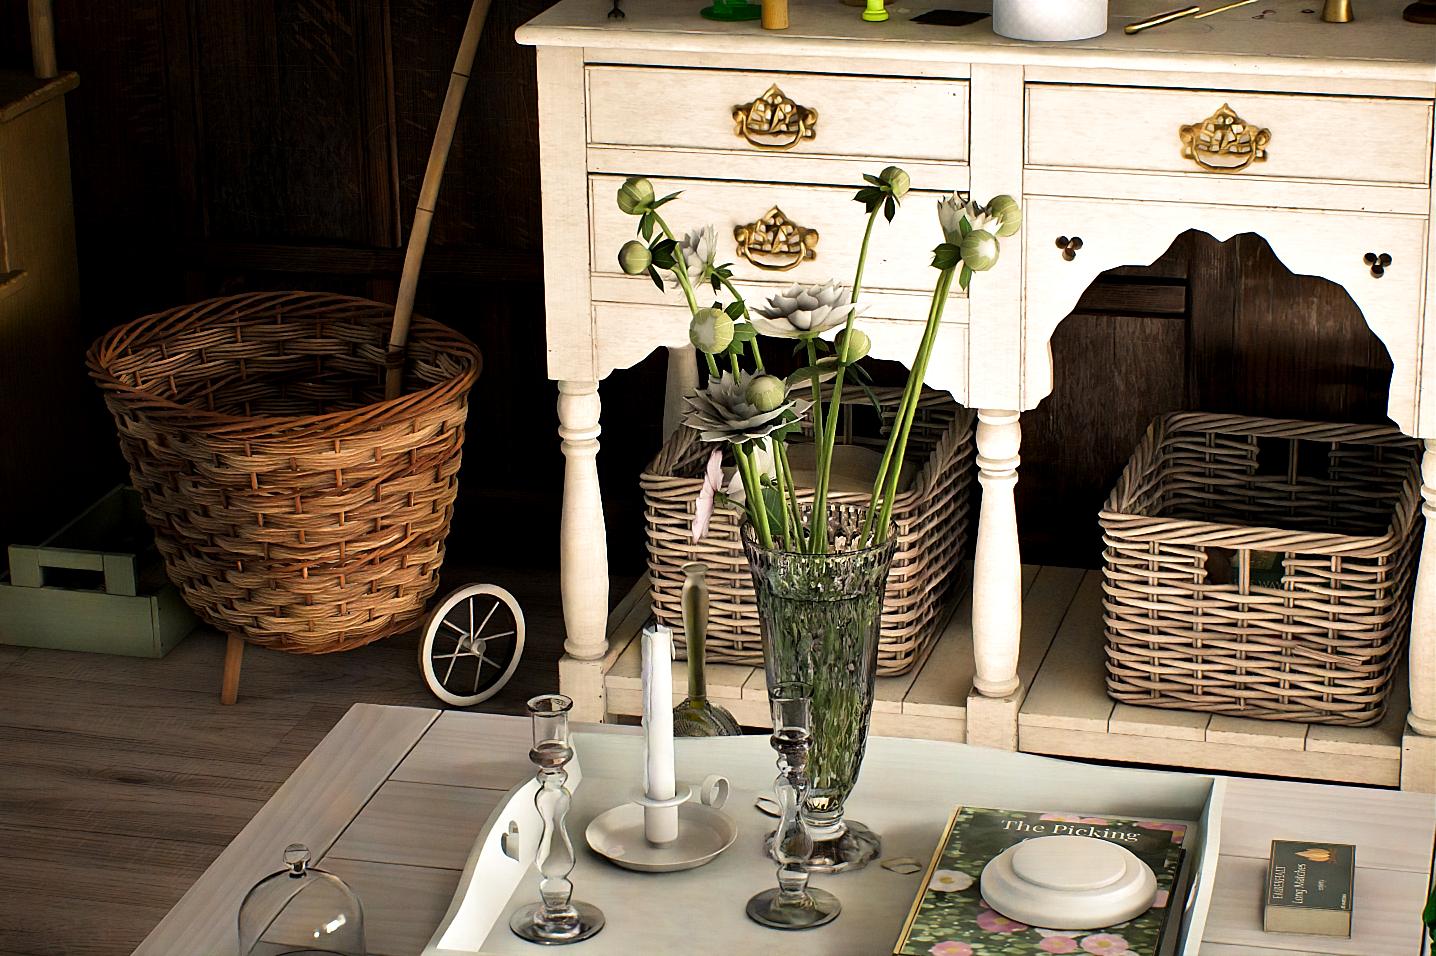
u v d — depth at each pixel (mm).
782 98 3790
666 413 4436
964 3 3899
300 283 4650
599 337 3944
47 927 3679
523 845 2633
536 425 4623
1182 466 4263
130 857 3840
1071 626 4206
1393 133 3623
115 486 4816
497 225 4543
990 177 3756
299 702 4253
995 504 3888
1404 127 3618
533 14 4434
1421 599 3788
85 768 4074
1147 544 3897
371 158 4549
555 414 4610
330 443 3985
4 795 4005
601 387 4570
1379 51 3620
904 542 4003
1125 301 4333
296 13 4523
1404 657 4093
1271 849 2604
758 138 3814
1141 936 2454
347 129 4556
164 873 3800
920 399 4356
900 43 3717
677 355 4406
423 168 4546
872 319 3844
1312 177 3661
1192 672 3935
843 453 4279
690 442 4222
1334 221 3671
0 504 4507
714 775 2703
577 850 2657
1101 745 3948
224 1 4545
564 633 4455
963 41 3705
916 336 3840
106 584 4381
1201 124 3674
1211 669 3920
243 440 3974
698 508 2520
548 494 4647
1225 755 3911
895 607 4031
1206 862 2507
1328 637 3867
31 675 4352
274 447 3974
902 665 4056
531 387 4607
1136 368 4372
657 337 3925
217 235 4656
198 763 4082
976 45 3697
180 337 4364
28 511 4587
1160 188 3709
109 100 4639
